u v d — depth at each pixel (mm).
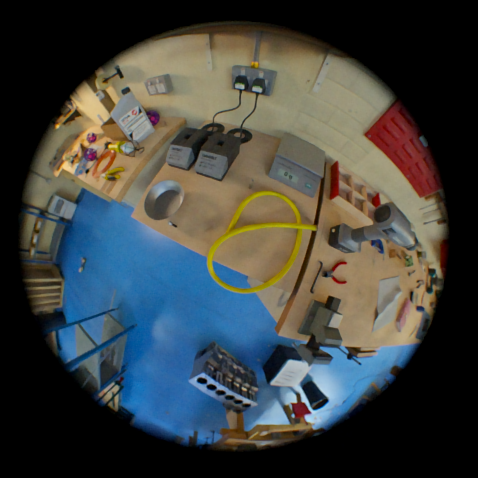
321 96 201
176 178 384
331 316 236
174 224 331
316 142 369
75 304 990
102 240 1226
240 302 1131
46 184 665
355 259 334
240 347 1026
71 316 925
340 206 371
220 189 375
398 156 172
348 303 303
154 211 348
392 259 325
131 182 414
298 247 326
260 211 362
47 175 629
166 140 469
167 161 363
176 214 357
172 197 360
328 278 322
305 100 240
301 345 256
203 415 724
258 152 412
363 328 277
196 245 339
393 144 161
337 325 225
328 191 385
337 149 341
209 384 647
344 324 287
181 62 190
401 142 132
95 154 438
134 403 653
